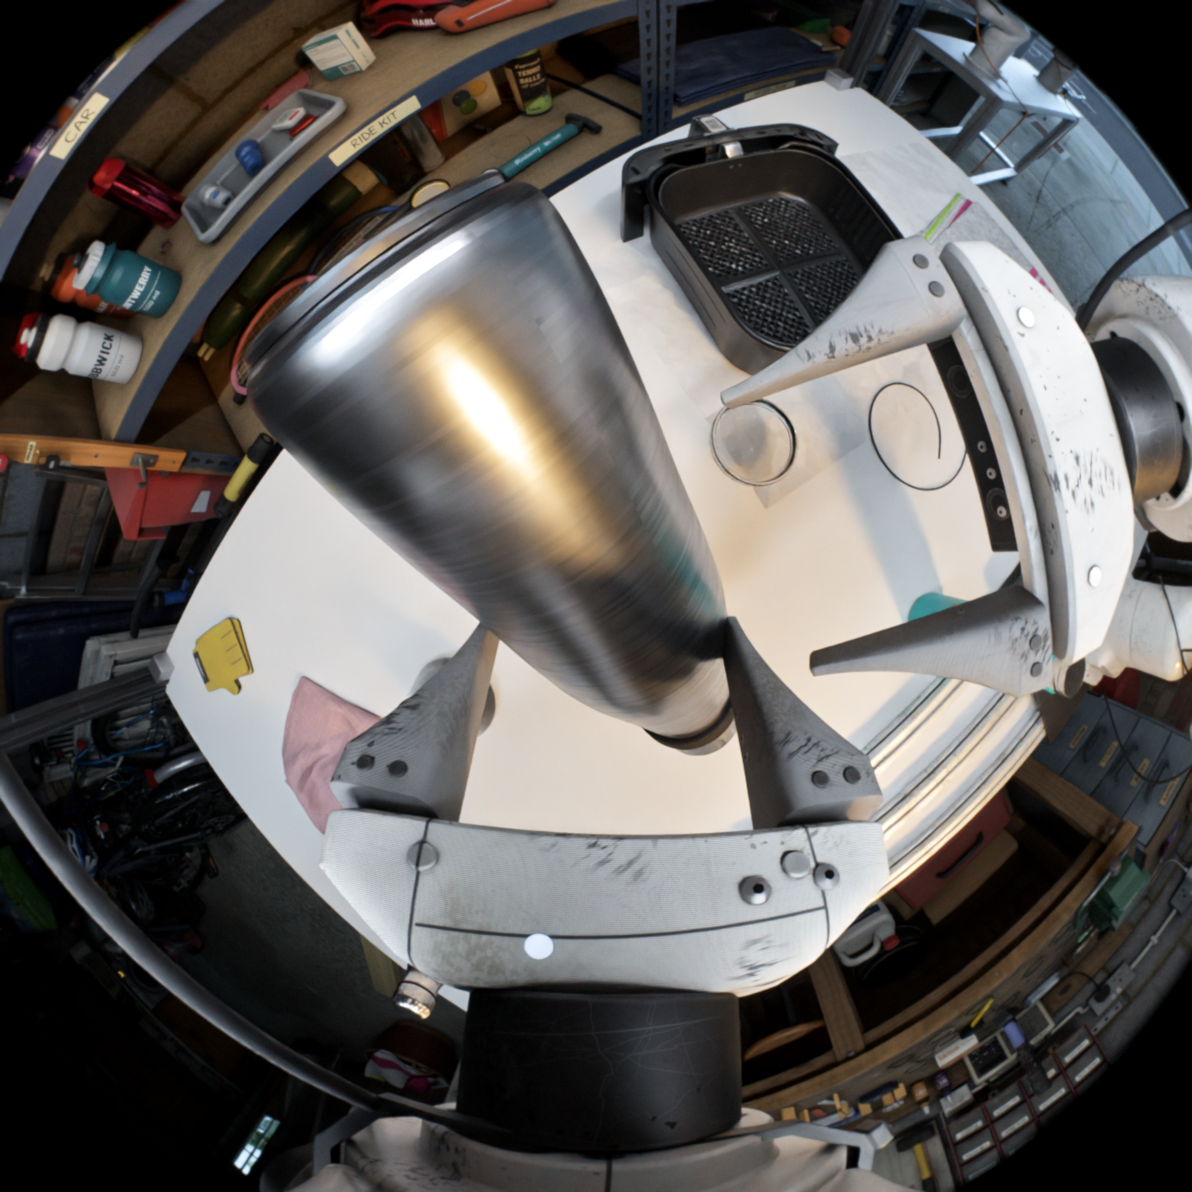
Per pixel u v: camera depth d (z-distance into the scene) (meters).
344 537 0.515
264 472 0.791
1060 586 0.079
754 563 0.473
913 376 0.428
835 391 0.443
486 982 0.054
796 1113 0.425
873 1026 0.767
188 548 1.280
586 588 0.098
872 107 0.358
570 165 0.645
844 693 0.477
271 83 0.287
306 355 0.051
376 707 0.534
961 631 0.099
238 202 0.305
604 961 0.057
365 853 0.071
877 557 0.458
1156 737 0.424
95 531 0.649
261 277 0.660
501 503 0.076
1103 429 0.058
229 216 0.312
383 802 0.091
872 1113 0.413
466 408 0.063
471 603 0.102
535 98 0.569
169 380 0.630
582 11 0.260
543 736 0.515
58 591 0.615
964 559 0.445
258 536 0.529
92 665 0.782
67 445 0.295
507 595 0.096
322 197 0.612
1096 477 0.062
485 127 0.630
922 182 0.376
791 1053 0.715
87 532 0.751
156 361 0.374
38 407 0.261
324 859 0.071
